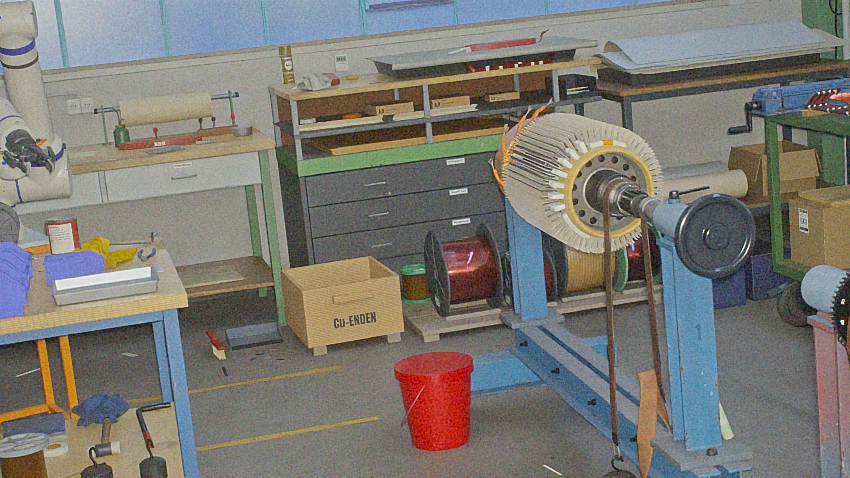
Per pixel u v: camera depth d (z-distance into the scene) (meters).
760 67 7.484
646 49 7.542
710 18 8.051
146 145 6.843
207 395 5.857
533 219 4.449
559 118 4.477
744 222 3.476
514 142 4.572
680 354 3.673
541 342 4.931
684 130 8.123
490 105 7.235
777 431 4.812
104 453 4.288
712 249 3.465
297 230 7.141
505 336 6.299
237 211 7.547
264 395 5.780
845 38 7.976
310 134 6.814
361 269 6.793
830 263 5.742
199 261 7.539
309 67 7.519
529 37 7.799
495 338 6.283
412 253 7.047
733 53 7.492
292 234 7.332
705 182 7.416
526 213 4.467
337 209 6.914
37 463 3.980
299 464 4.943
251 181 6.699
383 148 6.965
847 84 5.774
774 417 4.949
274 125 7.428
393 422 5.289
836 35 8.110
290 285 6.490
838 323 2.692
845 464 2.822
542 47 7.017
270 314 7.117
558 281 6.600
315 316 6.260
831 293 2.781
